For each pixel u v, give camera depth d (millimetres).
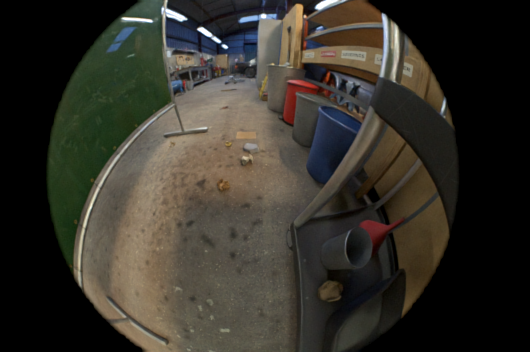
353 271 192
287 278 316
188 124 1076
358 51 241
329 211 493
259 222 471
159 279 256
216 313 209
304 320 121
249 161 705
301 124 717
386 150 360
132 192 518
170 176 619
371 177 420
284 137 894
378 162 429
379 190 419
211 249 388
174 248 367
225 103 1507
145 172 635
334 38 476
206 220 467
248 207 516
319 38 634
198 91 2581
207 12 1534
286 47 1144
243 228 453
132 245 316
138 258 285
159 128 1095
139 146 870
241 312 223
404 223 202
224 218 478
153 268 281
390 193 241
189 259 348
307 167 657
